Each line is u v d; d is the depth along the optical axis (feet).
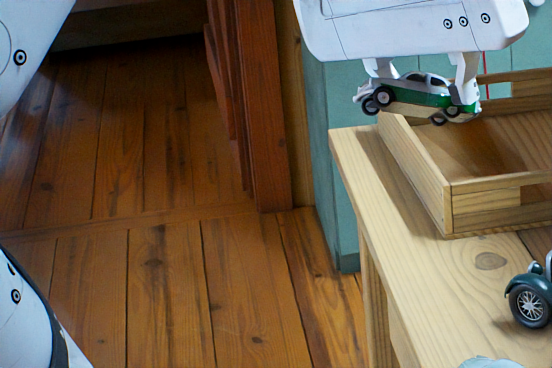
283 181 10.902
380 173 4.993
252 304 9.492
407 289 4.098
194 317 9.344
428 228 4.509
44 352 2.402
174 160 12.273
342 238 9.508
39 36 2.107
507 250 4.318
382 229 4.521
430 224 4.539
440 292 4.068
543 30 9.180
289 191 10.948
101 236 10.745
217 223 10.863
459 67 3.284
